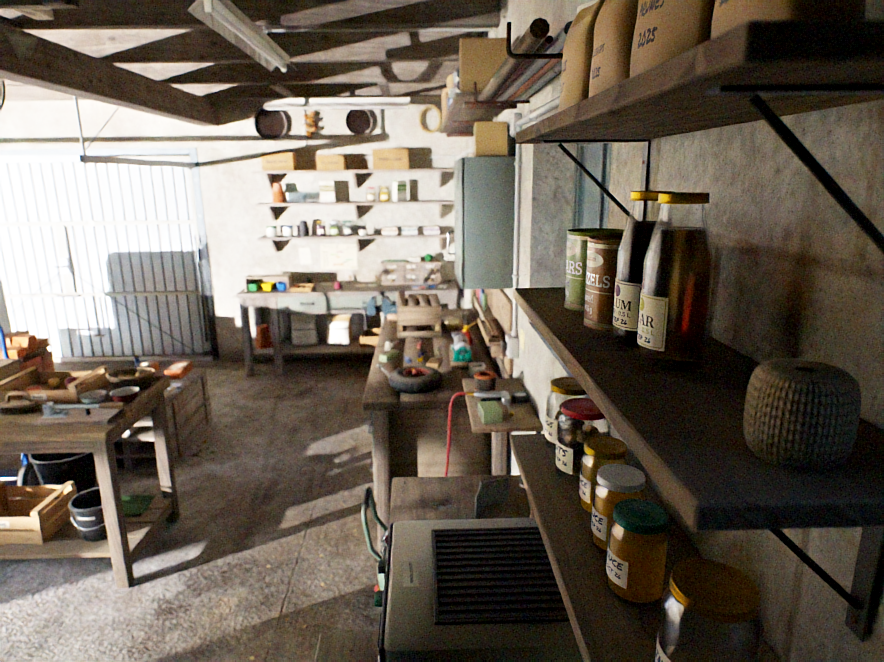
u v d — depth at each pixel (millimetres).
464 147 5300
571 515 966
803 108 572
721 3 493
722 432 513
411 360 3127
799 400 430
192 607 2626
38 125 5610
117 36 3621
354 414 4759
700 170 850
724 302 790
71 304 6106
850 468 448
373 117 5675
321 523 3256
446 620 975
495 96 2062
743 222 740
